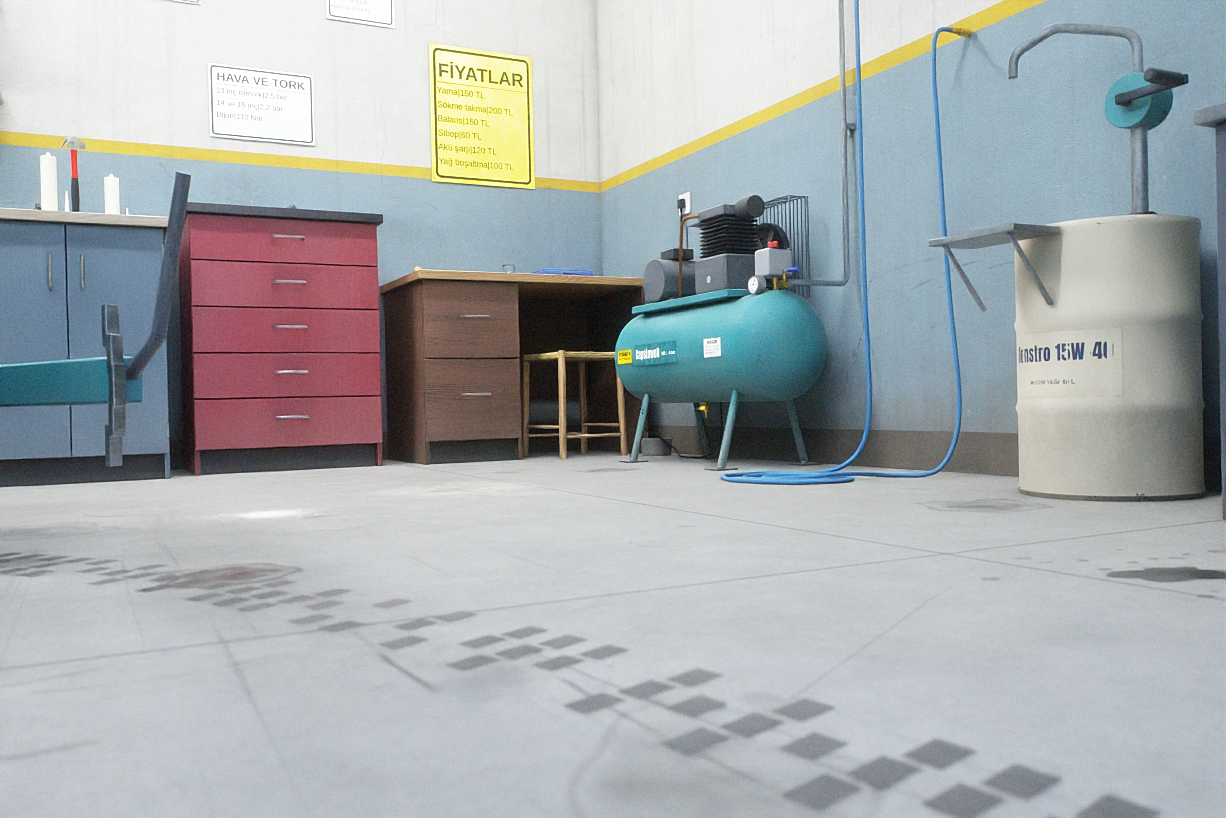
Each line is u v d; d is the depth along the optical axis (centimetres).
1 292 328.0
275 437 378.3
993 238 220.2
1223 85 225.0
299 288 382.4
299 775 64.9
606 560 149.4
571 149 489.5
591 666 89.9
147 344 169.6
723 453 331.1
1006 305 279.6
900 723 72.3
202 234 366.9
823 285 327.9
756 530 179.0
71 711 80.1
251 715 77.9
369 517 214.9
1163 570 128.8
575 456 434.1
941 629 100.8
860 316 332.4
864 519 191.0
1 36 381.7
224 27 417.8
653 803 59.1
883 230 321.8
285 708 79.5
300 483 316.5
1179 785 59.9
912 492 240.9
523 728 73.2
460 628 106.4
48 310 334.1
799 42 356.9
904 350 314.9
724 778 62.7
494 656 94.3
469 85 465.4
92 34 395.6
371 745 70.4
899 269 315.9
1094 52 253.4
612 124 483.8
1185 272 211.5
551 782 62.7
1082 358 213.6
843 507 212.3
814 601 116.0
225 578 141.0
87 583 138.2
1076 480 215.1
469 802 59.9
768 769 64.0
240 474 367.4
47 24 388.6
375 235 395.6
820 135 348.0
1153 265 209.2
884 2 318.8
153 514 231.9
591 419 489.8
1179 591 116.7
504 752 68.3
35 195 386.6
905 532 171.8
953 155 295.2
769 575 133.6
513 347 413.2
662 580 131.8
